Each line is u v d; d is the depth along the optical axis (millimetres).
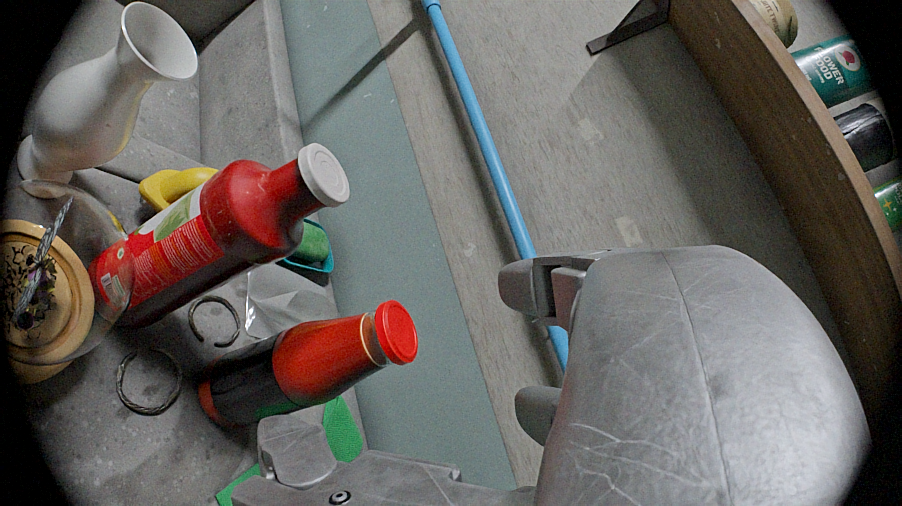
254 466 385
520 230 530
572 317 71
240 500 62
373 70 716
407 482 64
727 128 495
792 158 394
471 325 569
